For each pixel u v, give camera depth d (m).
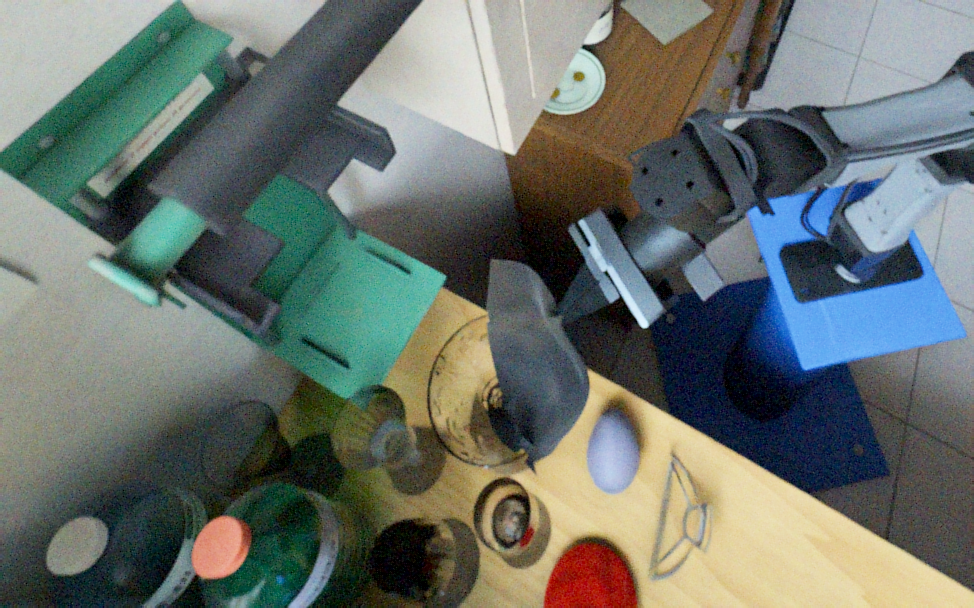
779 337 1.161
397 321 0.750
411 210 1.001
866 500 1.475
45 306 0.509
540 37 0.660
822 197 1.081
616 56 1.175
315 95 0.252
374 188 0.879
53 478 0.576
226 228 0.232
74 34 0.453
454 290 1.293
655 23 1.210
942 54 2.157
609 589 0.744
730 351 1.635
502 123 0.676
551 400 0.693
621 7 1.241
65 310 0.525
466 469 0.821
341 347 0.736
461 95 0.671
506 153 1.229
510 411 0.726
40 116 0.453
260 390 0.807
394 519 0.795
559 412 0.677
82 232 0.513
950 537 1.440
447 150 1.041
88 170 0.453
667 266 0.615
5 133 0.437
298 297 0.768
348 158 0.536
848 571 0.764
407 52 0.657
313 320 0.753
